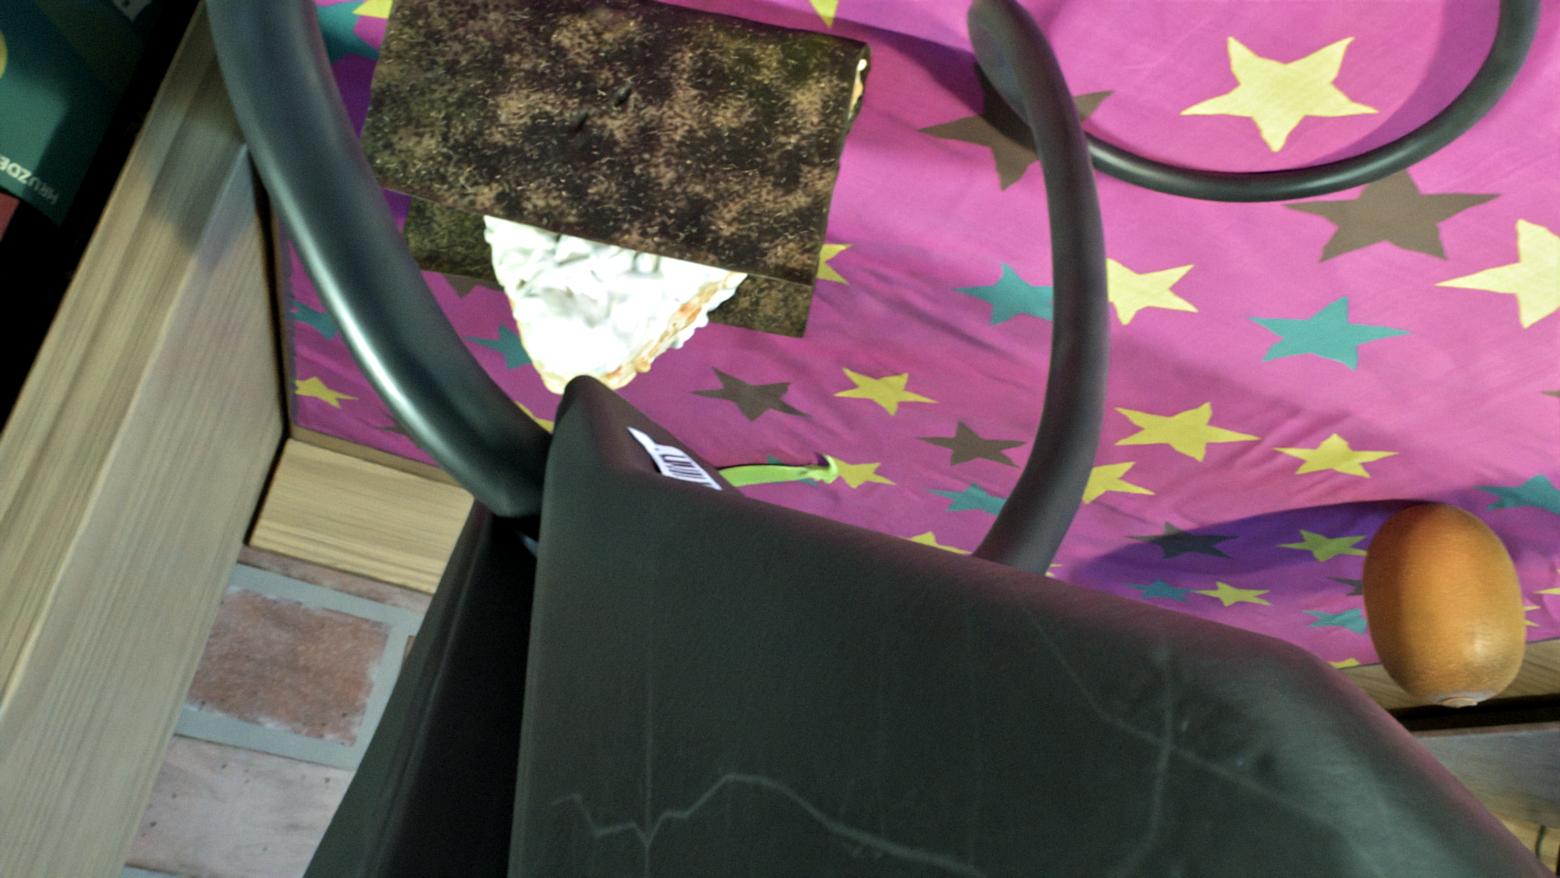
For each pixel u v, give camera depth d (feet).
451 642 0.221
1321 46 0.784
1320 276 1.026
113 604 1.249
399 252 0.254
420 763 0.191
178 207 1.148
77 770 1.330
